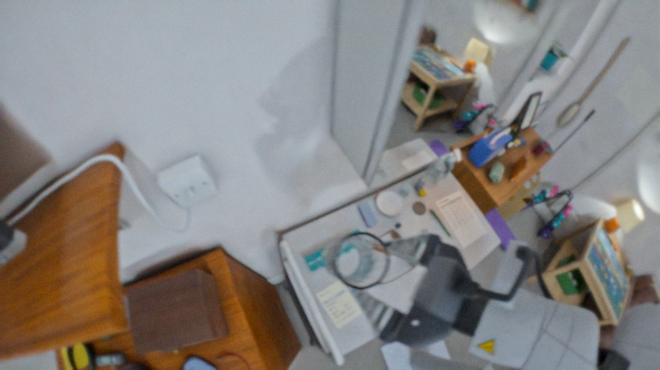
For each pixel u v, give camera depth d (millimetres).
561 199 1425
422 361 976
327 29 273
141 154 273
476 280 1386
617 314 636
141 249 442
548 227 1514
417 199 831
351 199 824
